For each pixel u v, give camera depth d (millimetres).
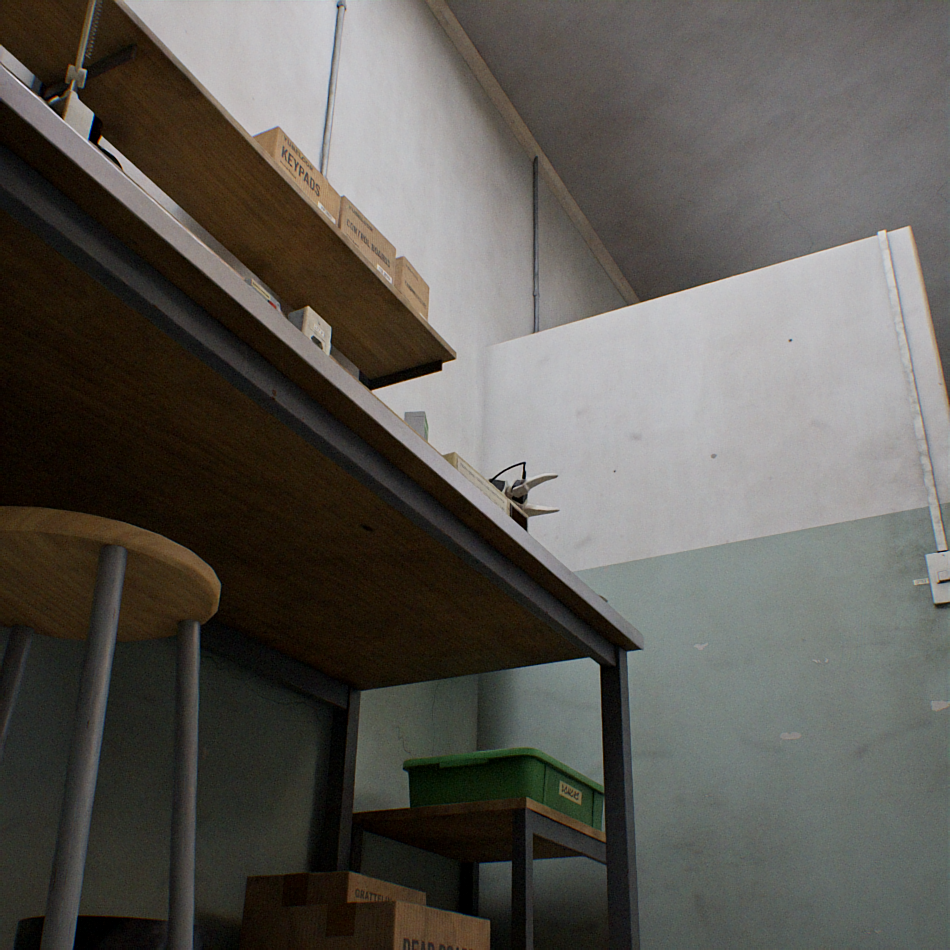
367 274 2334
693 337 3079
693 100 3973
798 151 4183
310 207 2155
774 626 2620
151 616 1196
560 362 3265
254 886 1833
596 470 3044
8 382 1295
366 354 2596
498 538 1649
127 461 1460
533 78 3899
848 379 2801
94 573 1093
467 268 3440
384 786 2441
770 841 2420
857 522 2632
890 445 2674
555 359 3279
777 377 2900
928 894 2234
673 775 2583
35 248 1080
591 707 2753
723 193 4390
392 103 3199
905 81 3880
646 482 2953
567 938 2539
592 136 4135
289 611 1930
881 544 2582
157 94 1911
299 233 2223
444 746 2711
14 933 1545
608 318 3250
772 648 2600
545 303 4007
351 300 2414
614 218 4530
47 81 1890
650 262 4772
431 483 1498
